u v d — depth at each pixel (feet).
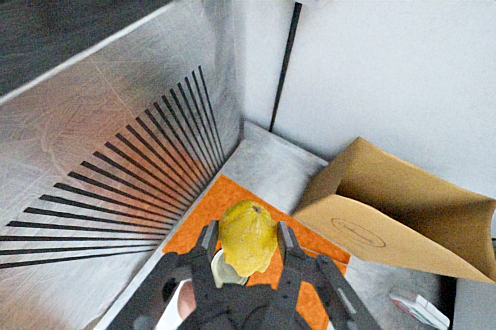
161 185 1.097
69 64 0.458
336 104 1.166
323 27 0.870
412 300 1.163
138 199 0.973
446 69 0.746
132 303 0.288
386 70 0.866
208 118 1.165
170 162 1.054
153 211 1.171
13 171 0.470
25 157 0.476
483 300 1.141
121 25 0.529
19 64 0.443
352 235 1.175
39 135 0.478
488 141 0.863
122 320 0.264
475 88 0.742
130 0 0.598
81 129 0.558
